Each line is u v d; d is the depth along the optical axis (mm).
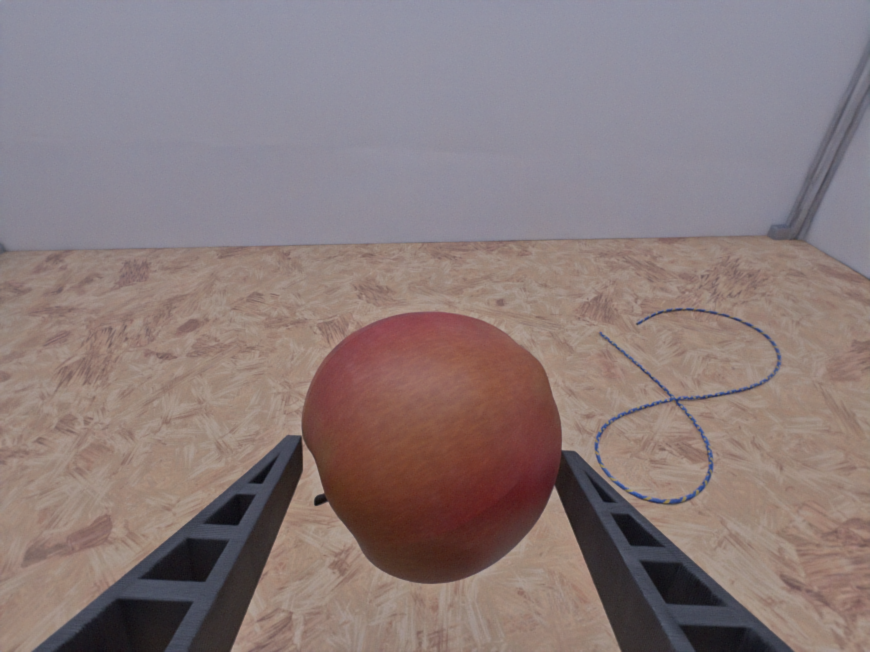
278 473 93
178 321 518
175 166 639
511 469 84
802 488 288
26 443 363
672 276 541
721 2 479
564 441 332
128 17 533
